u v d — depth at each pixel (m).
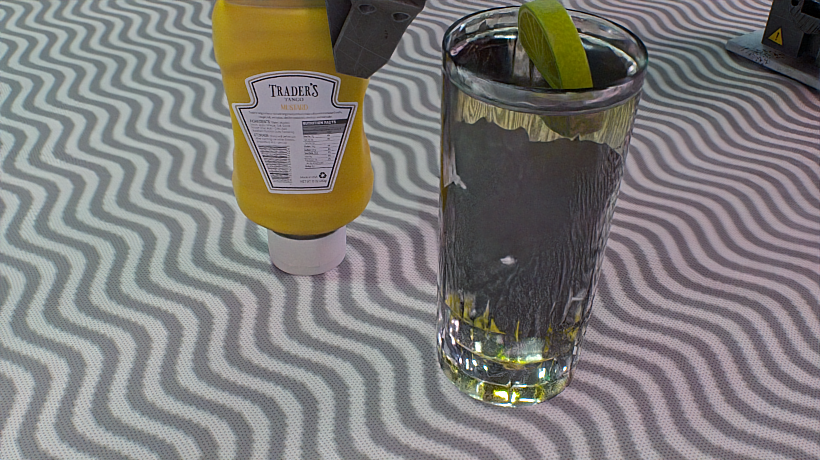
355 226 0.476
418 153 0.542
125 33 0.688
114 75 0.625
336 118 0.388
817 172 0.533
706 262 0.456
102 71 0.630
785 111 0.599
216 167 0.524
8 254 0.450
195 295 0.426
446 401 0.372
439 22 0.717
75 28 0.695
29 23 0.702
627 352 0.399
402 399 0.372
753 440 0.357
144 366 0.385
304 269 0.437
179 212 0.484
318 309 0.419
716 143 0.560
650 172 0.529
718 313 0.422
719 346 0.403
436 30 0.703
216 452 0.347
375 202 0.496
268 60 0.366
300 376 0.382
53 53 0.655
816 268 0.453
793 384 0.383
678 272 0.448
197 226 0.474
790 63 0.645
